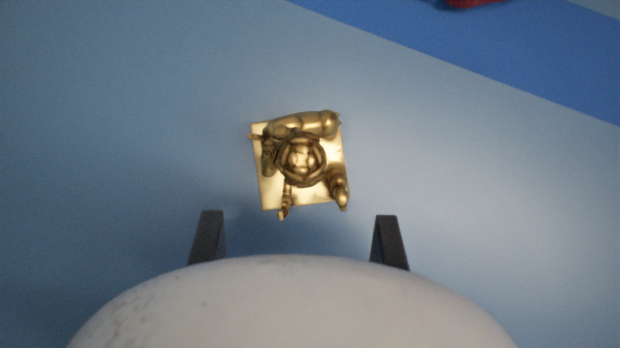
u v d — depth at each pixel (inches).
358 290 2.49
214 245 3.57
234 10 6.57
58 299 6.61
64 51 6.56
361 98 6.59
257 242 6.61
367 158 6.61
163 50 6.57
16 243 6.59
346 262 2.73
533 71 6.60
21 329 6.61
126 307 2.60
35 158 6.58
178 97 6.58
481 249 6.63
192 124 6.59
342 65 6.59
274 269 2.60
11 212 6.59
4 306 6.60
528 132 6.61
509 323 6.65
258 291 2.44
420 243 6.63
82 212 6.59
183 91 6.58
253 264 2.66
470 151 6.61
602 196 6.63
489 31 6.59
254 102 6.59
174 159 6.59
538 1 6.58
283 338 2.18
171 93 6.58
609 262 6.64
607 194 6.63
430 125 6.61
